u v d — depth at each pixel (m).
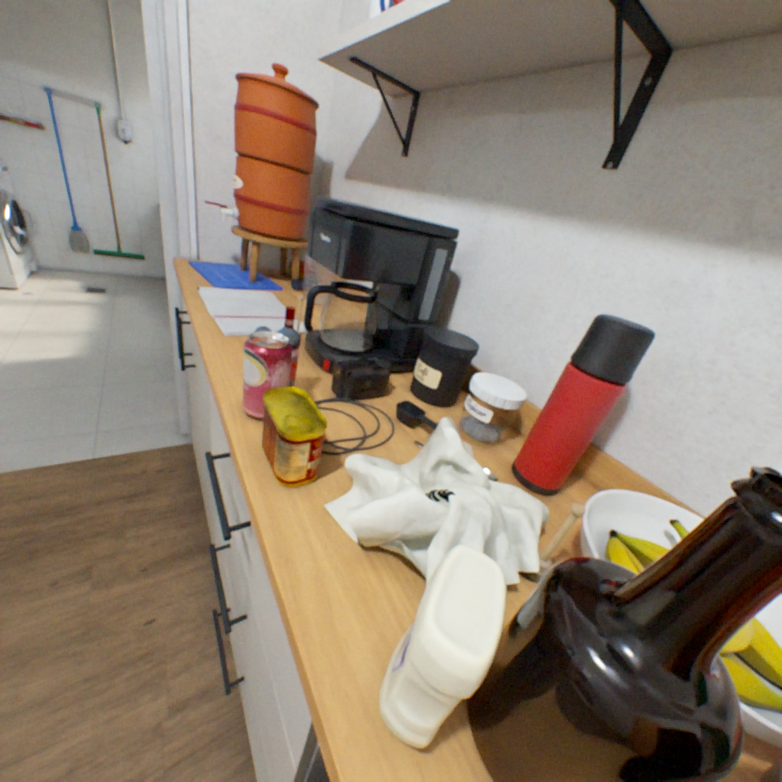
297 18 1.026
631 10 0.376
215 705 0.870
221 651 0.771
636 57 0.462
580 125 0.528
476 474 0.404
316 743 0.388
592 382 0.414
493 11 0.446
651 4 0.366
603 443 0.543
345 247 0.540
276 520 0.360
